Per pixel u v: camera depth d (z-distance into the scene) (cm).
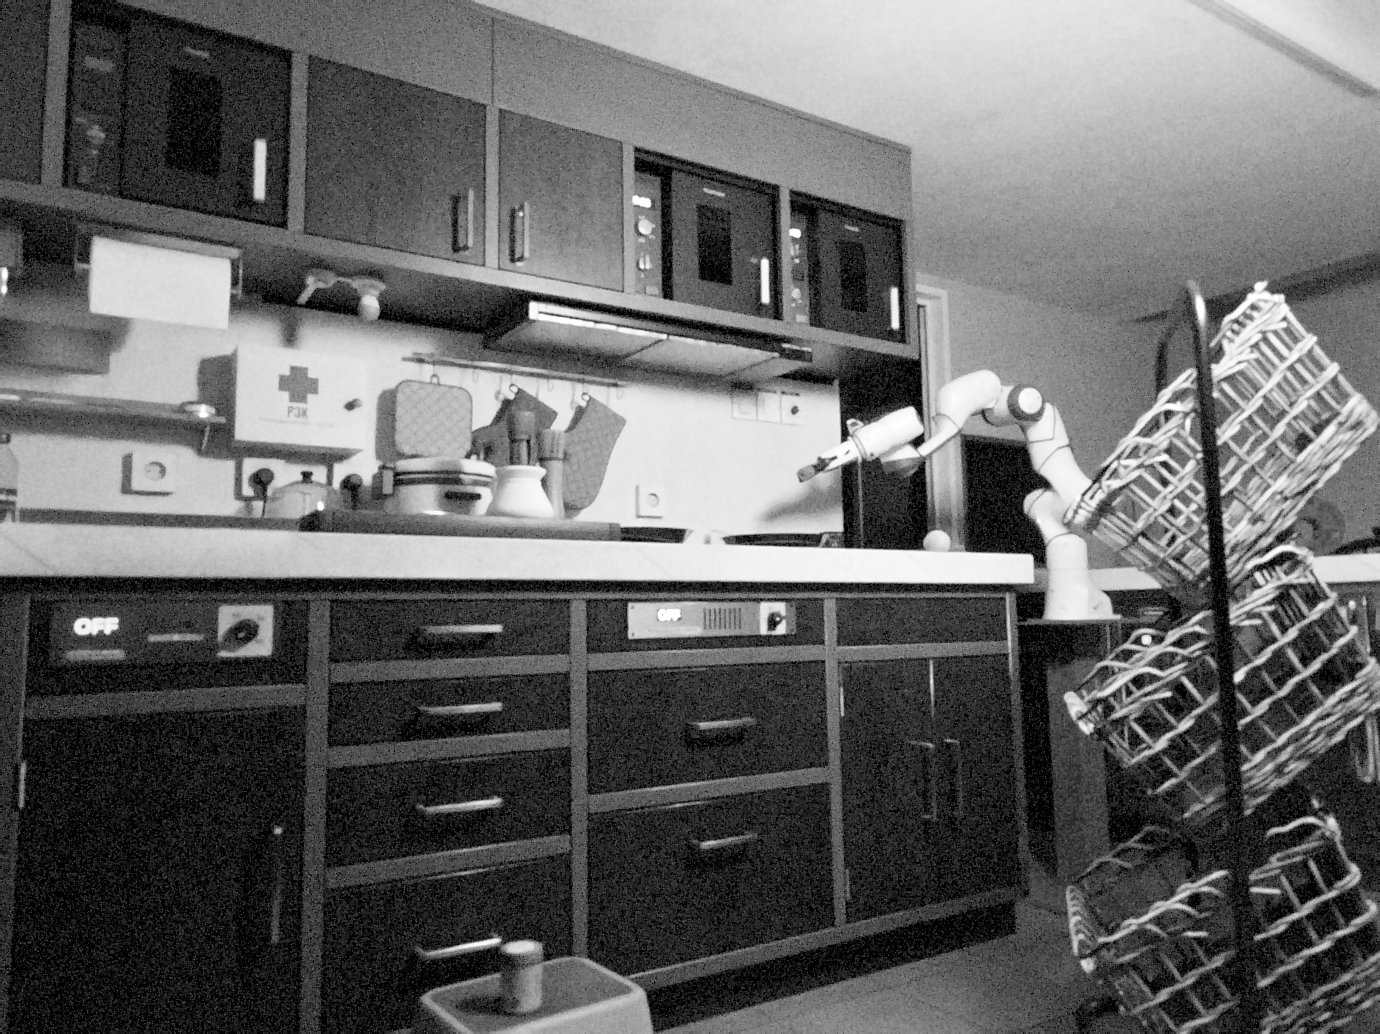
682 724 190.1
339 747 156.4
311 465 224.5
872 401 463.4
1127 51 239.8
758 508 291.2
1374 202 331.6
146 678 143.0
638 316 242.5
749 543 235.1
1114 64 245.4
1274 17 220.6
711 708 194.0
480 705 165.4
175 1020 140.7
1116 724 156.2
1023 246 366.4
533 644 175.3
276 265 204.2
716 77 248.5
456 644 167.8
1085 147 289.0
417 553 162.7
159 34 183.0
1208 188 318.5
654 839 184.5
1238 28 231.0
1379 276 453.0
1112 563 441.4
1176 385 156.9
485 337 245.3
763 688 201.2
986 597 239.5
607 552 181.6
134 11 181.2
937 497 394.5
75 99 178.7
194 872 143.7
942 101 261.8
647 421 273.5
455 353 245.5
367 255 198.5
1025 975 213.1
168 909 141.5
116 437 204.3
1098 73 249.4
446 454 235.0
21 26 170.2
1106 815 276.0
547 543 175.4
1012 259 379.7
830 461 260.9
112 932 137.6
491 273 212.6
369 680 159.7
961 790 223.3
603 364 263.2
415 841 161.0
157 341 210.1
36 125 170.0
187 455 211.0
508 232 215.8
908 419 263.5
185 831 143.6
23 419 195.9
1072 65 245.5
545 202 221.4
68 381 200.6
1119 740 194.2
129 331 207.4
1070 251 372.3
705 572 192.8
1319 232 357.3
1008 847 234.9
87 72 180.1
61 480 198.3
